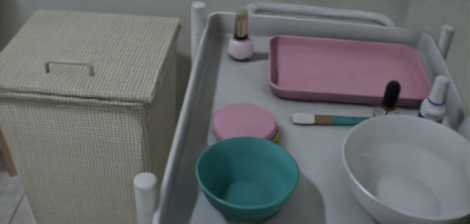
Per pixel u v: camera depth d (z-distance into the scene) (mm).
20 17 1433
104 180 1238
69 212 1328
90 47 1195
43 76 1093
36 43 1200
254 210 470
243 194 536
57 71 1111
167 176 504
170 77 1303
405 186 556
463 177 529
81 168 1218
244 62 743
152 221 481
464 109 618
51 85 1069
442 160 554
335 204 536
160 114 1210
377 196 542
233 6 1372
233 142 542
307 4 1353
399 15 1351
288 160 525
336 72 730
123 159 1187
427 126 558
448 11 1033
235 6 1372
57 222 1361
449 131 546
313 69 732
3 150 1581
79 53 1172
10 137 1171
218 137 582
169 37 1246
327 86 701
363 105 676
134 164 1195
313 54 765
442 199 538
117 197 1274
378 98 663
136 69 1130
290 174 519
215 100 668
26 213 1537
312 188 553
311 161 587
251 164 550
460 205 510
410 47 765
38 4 1405
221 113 608
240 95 679
